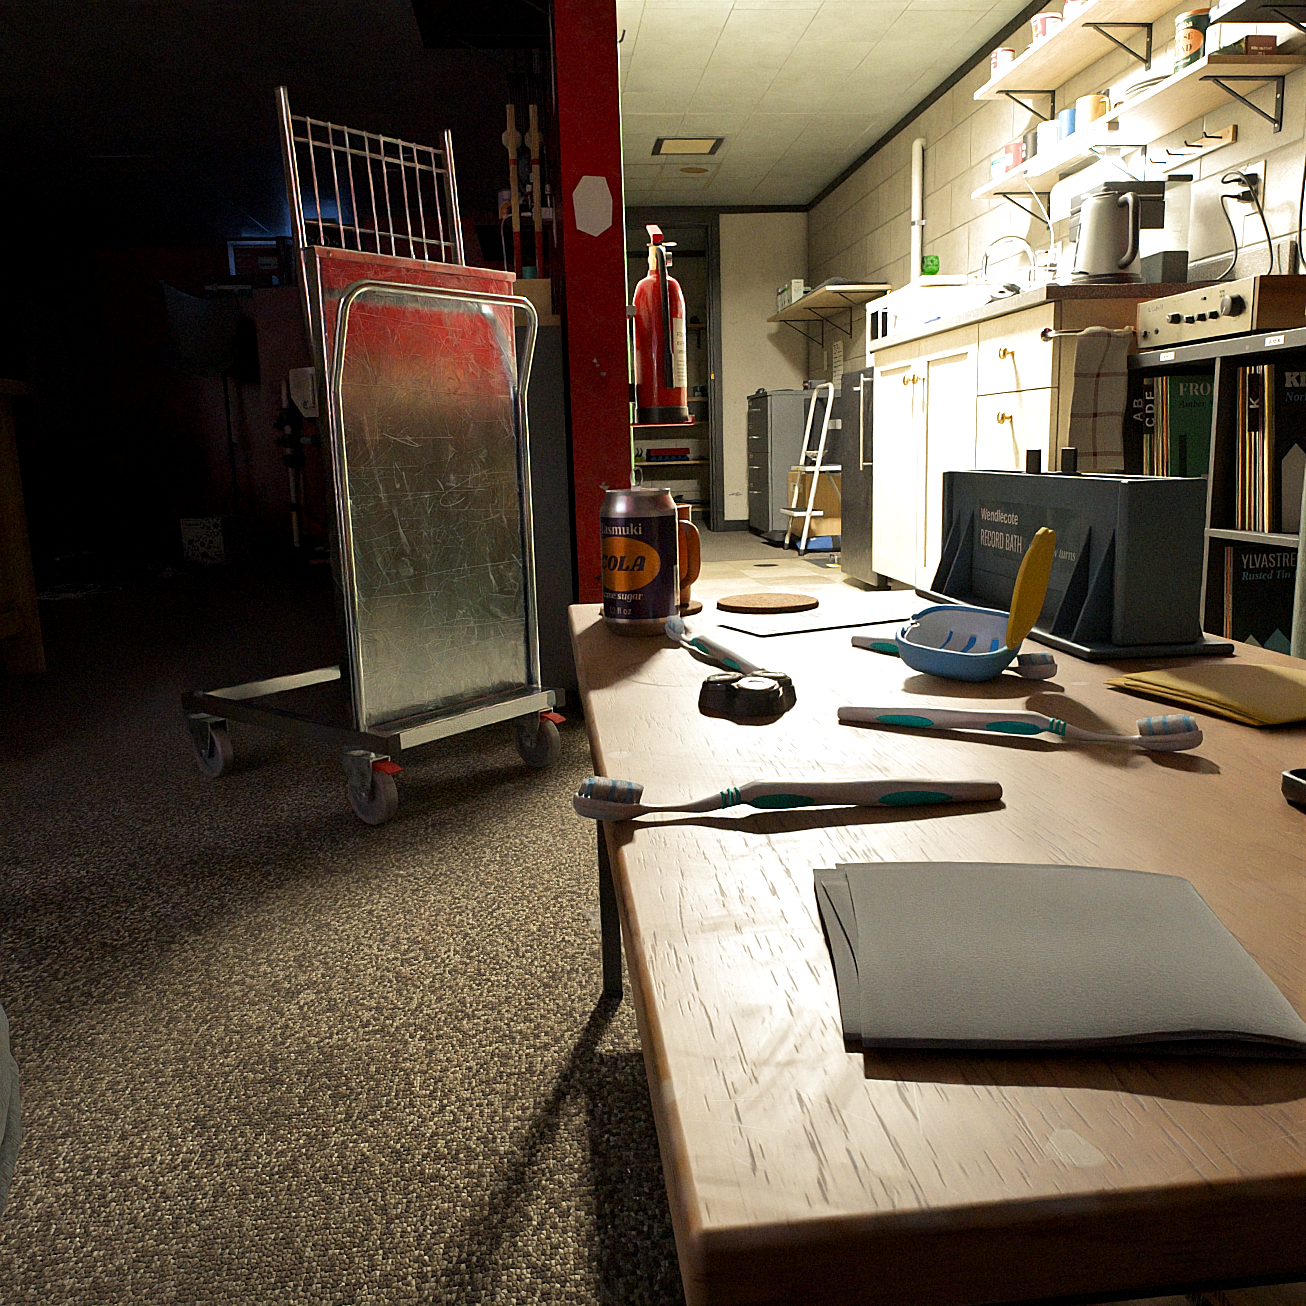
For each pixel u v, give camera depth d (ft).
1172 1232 0.778
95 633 12.525
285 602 14.682
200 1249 2.719
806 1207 0.770
